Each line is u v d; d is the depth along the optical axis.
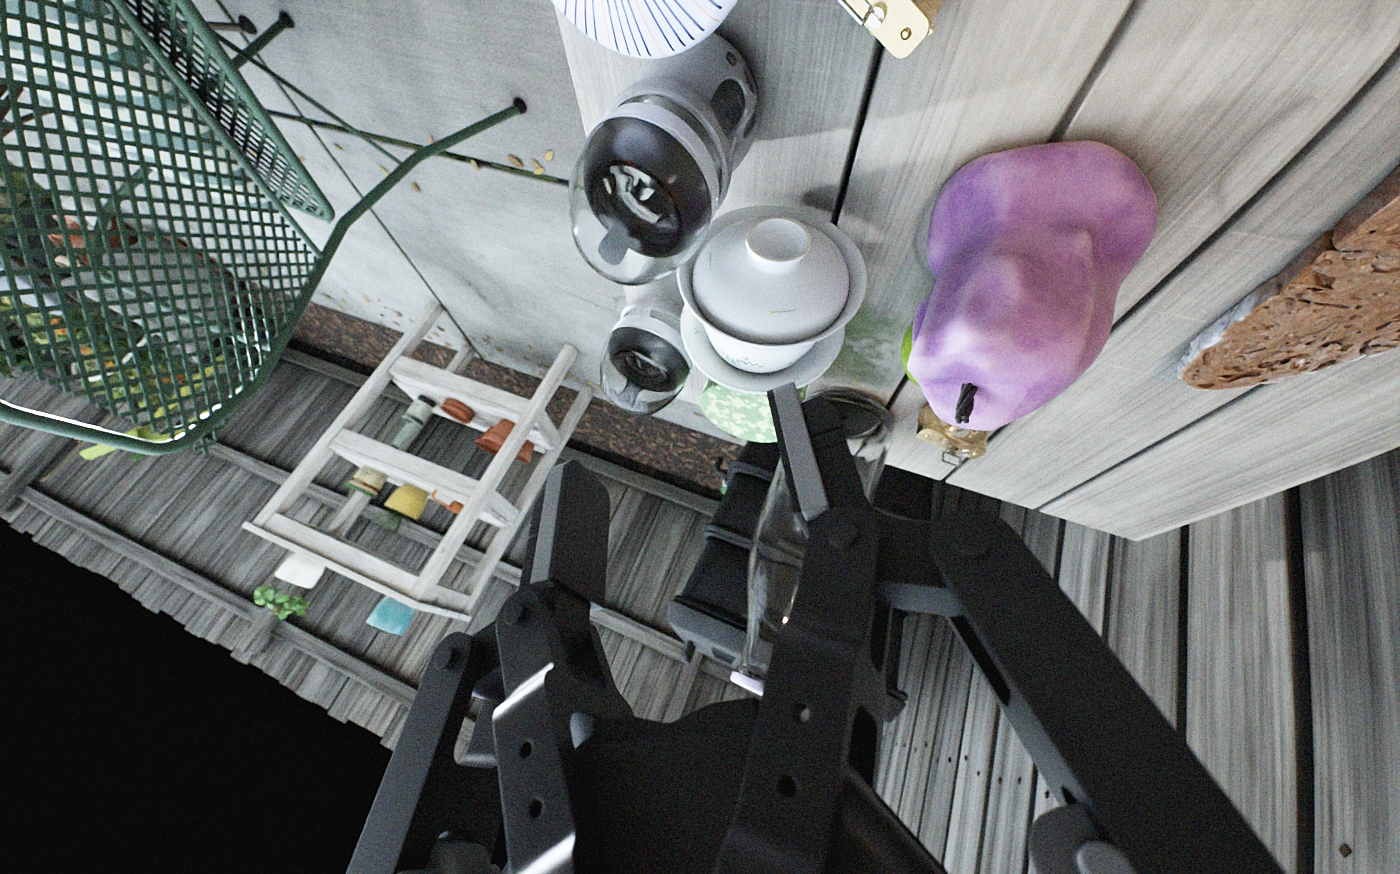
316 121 1.284
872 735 0.088
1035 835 0.062
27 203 2.928
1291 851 0.361
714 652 1.077
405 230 1.531
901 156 0.258
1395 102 0.175
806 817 0.062
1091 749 0.059
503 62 0.917
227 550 2.561
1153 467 0.381
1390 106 0.177
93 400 0.519
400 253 1.665
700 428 1.907
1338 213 0.212
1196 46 0.187
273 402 2.938
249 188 0.710
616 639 2.211
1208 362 0.277
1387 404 0.272
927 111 0.237
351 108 1.176
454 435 2.745
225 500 2.685
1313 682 0.387
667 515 2.438
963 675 0.945
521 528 2.476
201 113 0.566
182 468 2.795
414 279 1.785
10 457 2.922
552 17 0.815
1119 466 0.396
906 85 0.232
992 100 0.225
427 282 1.765
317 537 1.506
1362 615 0.371
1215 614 0.487
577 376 1.942
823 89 0.246
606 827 0.078
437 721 0.102
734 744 0.076
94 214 0.488
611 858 0.075
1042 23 0.198
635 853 0.074
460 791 0.102
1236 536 0.494
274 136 0.668
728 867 0.061
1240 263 0.243
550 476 0.133
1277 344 0.256
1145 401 0.332
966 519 0.079
